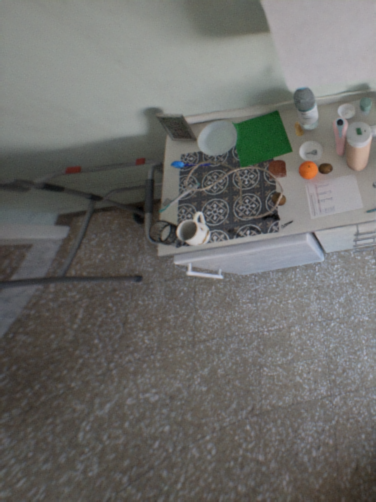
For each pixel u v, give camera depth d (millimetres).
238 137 1251
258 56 1025
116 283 1889
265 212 1134
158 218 2048
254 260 1361
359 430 1591
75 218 2058
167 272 1908
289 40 692
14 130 1225
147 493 1580
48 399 1721
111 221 2044
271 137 1258
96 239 1998
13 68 982
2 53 943
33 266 1953
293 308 1822
